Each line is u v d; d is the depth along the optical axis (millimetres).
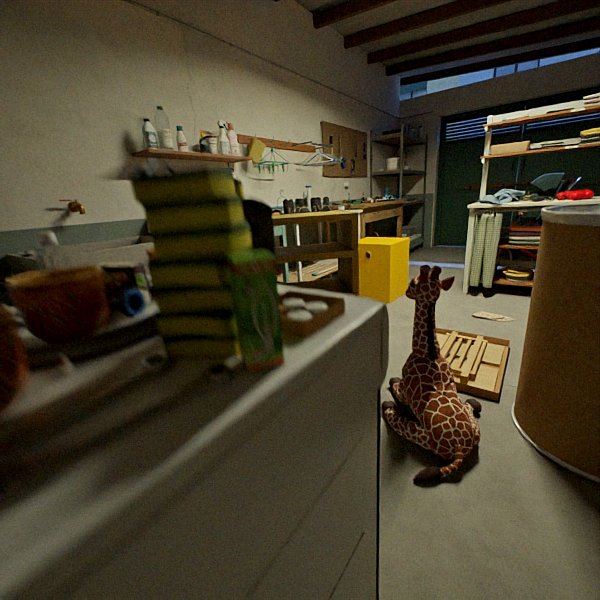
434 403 1231
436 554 896
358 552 495
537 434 1220
